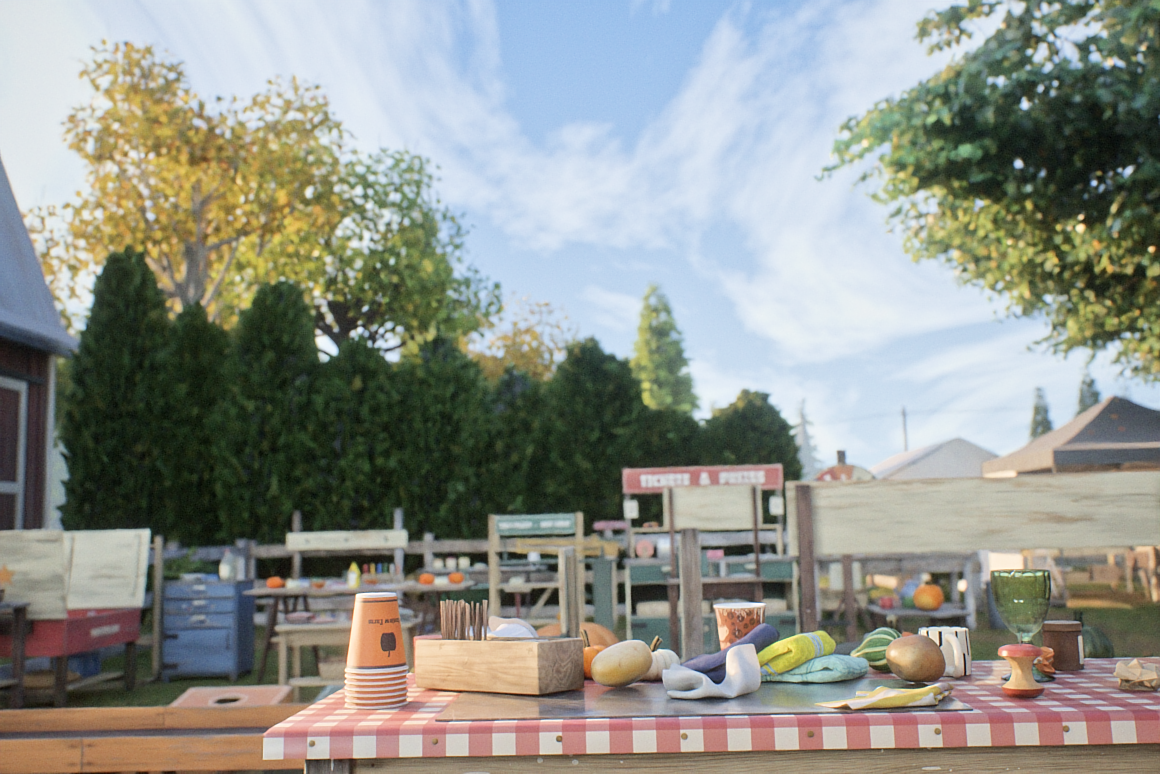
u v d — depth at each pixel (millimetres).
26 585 7855
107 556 9211
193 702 6429
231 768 3567
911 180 13608
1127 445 15402
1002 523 3752
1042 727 1452
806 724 1465
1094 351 15562
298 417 16100
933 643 1724
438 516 15658
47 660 9739
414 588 9225
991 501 3762
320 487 15736
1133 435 15797
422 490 15758
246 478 15640
